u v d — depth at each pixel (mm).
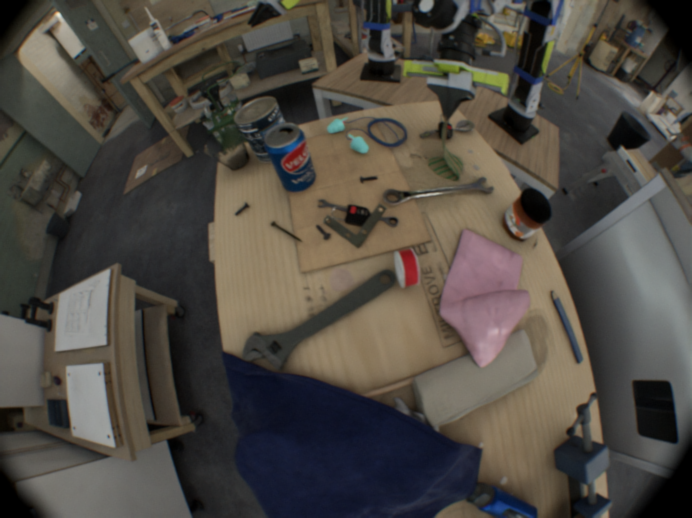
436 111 494
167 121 1298
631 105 1649
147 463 573
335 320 335
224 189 466
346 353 324
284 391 302
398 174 422
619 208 415
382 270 354
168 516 475
